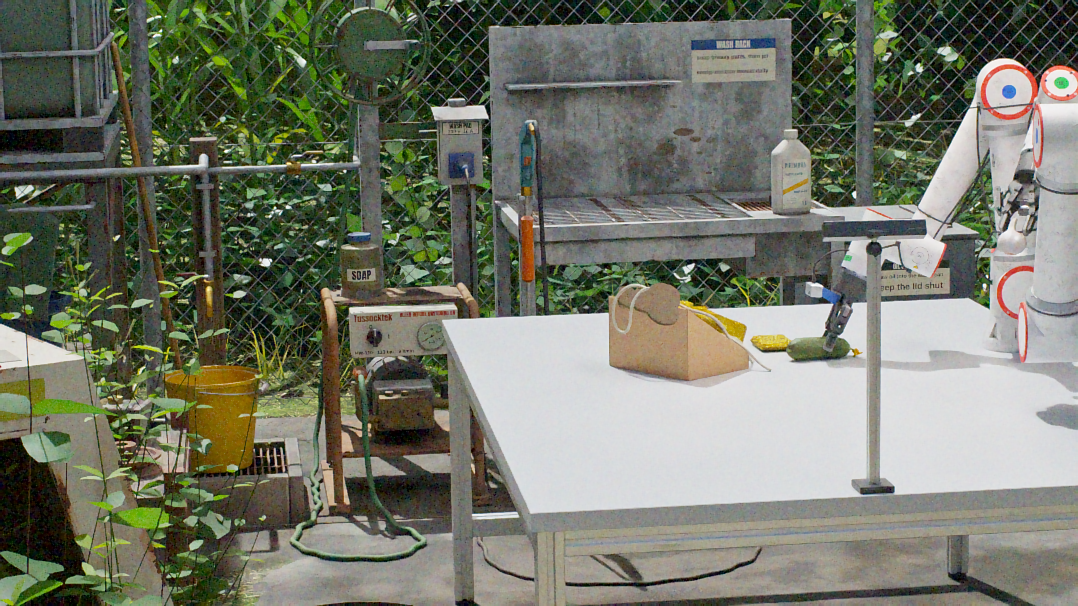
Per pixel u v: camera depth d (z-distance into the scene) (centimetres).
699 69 707.2
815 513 387.2
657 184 711.3
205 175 681.4
